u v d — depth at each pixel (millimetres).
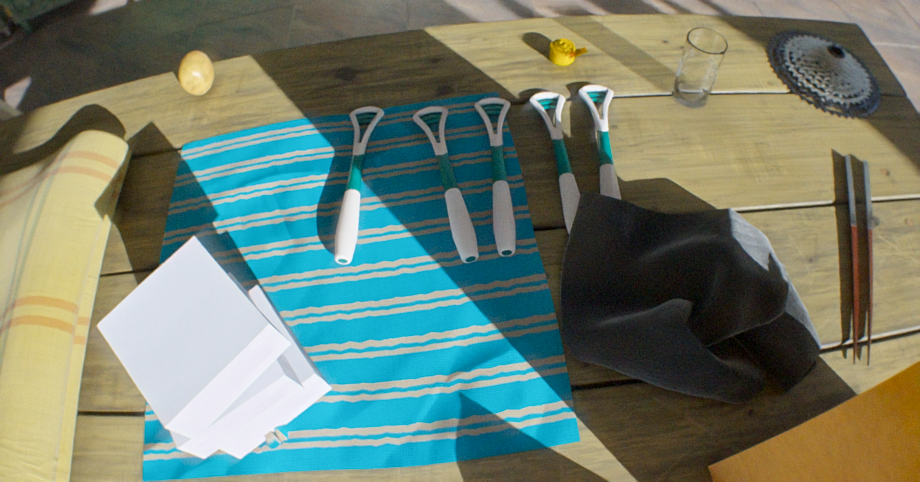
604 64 550
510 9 1813
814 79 518
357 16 1854
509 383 391
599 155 475
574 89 533
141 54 1892
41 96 1857
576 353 389
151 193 506
